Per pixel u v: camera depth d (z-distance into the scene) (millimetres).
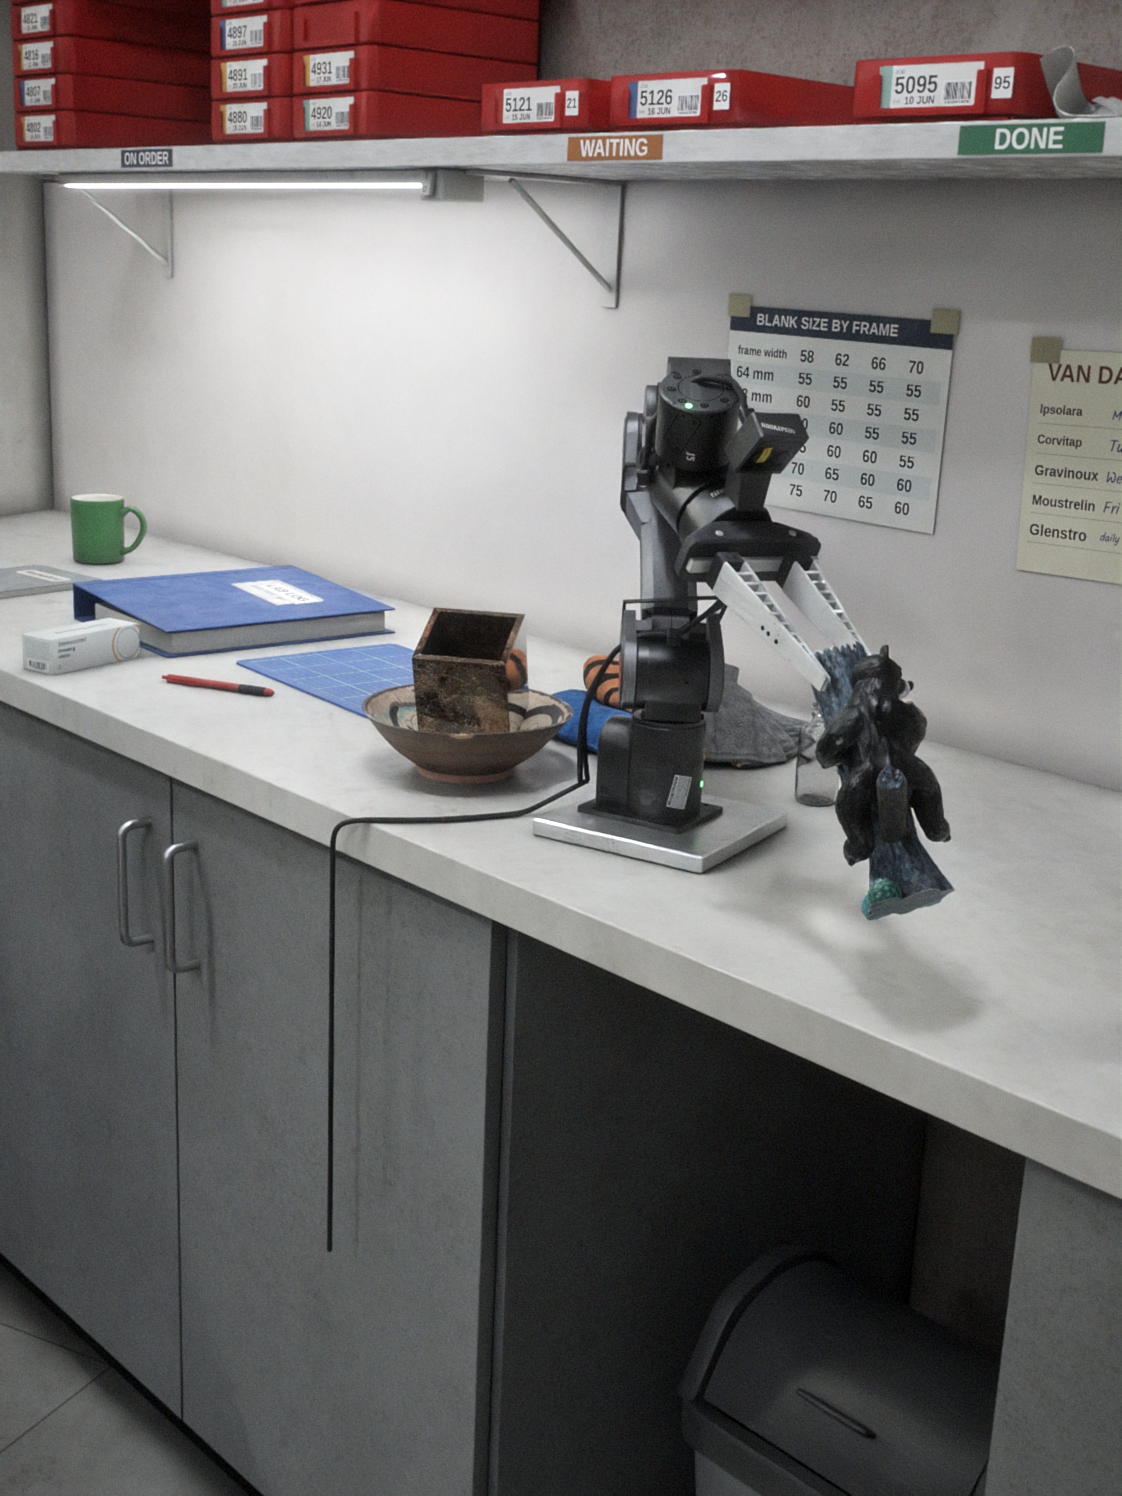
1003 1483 1147
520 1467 1618
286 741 1765
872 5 1793
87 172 2508
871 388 1853
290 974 1692
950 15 1730
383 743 1772
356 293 2473
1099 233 1640
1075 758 1743
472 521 2363
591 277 2132
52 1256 2199
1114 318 1642
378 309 2442
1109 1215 1057
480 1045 1488
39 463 3178
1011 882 1442
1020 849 1526
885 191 1806
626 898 1369
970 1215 1933
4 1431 2133
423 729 1671
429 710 1656
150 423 2931
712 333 2005
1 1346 2296
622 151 1700
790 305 1917
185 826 1797
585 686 1861
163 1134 1933
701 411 1270
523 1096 1509
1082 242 1654
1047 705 1757
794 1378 1544
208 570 2672
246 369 2701
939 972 1250
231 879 1746
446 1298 1581
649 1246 1672
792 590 1287
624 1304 1666
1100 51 1621
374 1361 1686
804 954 1272
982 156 1415
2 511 3116
